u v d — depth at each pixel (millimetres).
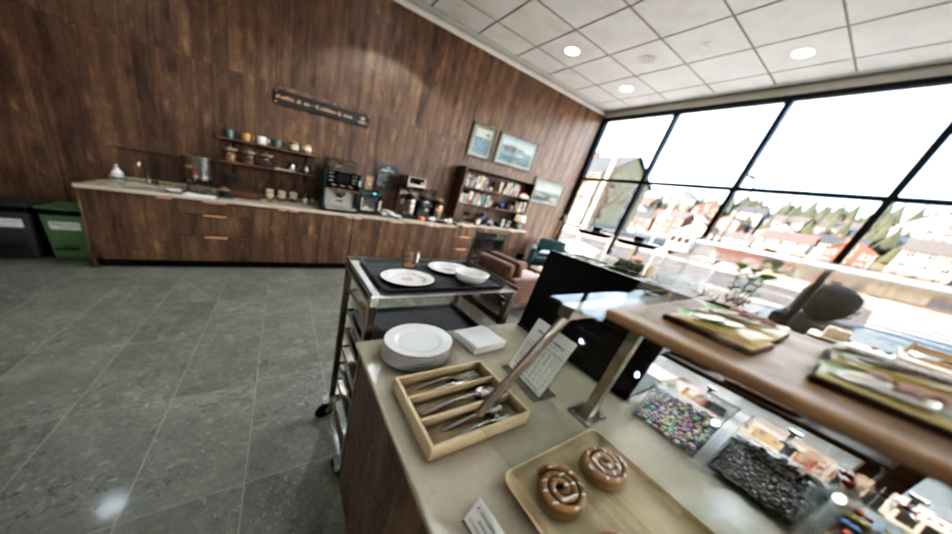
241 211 2724
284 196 3227
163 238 2538
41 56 2139
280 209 2873
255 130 2925
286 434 1264
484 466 508
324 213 3078
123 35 2272
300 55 2828
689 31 2702
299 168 3264
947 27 2145
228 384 1472
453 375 722
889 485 1232
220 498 989
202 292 2332
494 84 3908
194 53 2492
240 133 2800
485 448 544
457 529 405
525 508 435
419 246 3876
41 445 1045
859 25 2276
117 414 1211
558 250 5467
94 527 859
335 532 956
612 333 813
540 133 4653
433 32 3281
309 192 3427
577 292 912
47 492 919
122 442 1106
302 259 3206
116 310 1895
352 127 3330
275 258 3064
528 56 3712
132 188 2341
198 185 2909
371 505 682
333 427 1342
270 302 2379
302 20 2721
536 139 4670
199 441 1164
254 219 2806
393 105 3430
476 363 761
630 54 3245
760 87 3419
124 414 1216
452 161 4134
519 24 3084
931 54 2429
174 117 2611
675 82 3664
